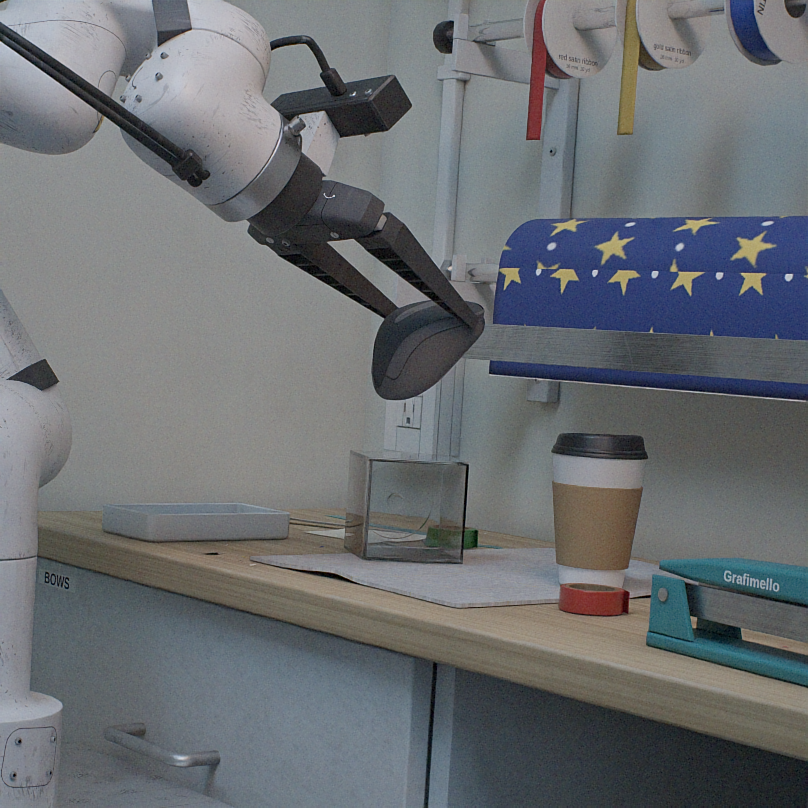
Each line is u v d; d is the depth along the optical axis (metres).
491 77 1.601
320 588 1.250
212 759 1.339
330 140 1.264
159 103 1.162
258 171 1.198
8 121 1.180
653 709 1.004
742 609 1.040
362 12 1.837
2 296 1.326
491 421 1.730
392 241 1.236
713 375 1.286
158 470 1.725
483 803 1.202
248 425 1.785
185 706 1.380
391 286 1.847
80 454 1.672
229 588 1.311
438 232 1.774
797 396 1.274
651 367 1.330
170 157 1.167
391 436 1.786
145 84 1.173
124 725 1.412
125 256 1.687
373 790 1.210
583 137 1.648
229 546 1.455
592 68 1.508
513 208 1.714
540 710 1.229
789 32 1.326
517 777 1.220
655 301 1.378
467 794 1.193
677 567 1.081
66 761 1.400
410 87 1.832
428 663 1.191
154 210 1.703
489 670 1.104
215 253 1.748
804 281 1.276
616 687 1.025
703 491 1.531
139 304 1.700
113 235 1.678
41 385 1.289
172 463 1.734
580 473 1.276
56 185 1.639
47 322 1.642
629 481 1.279
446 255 1.770
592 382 1.423
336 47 1.820
